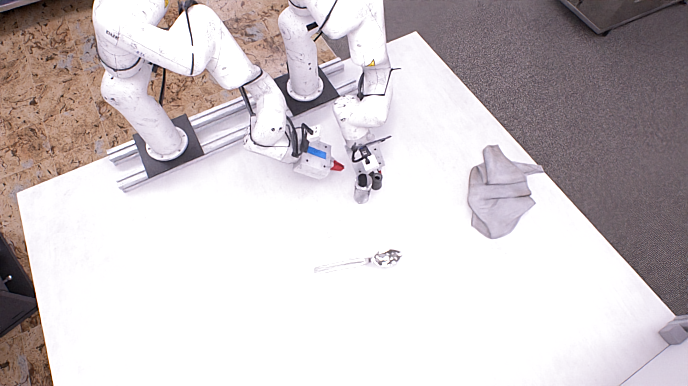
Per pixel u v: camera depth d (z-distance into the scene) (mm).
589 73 2469
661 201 2050
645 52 2567
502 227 1094
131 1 636
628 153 2188
